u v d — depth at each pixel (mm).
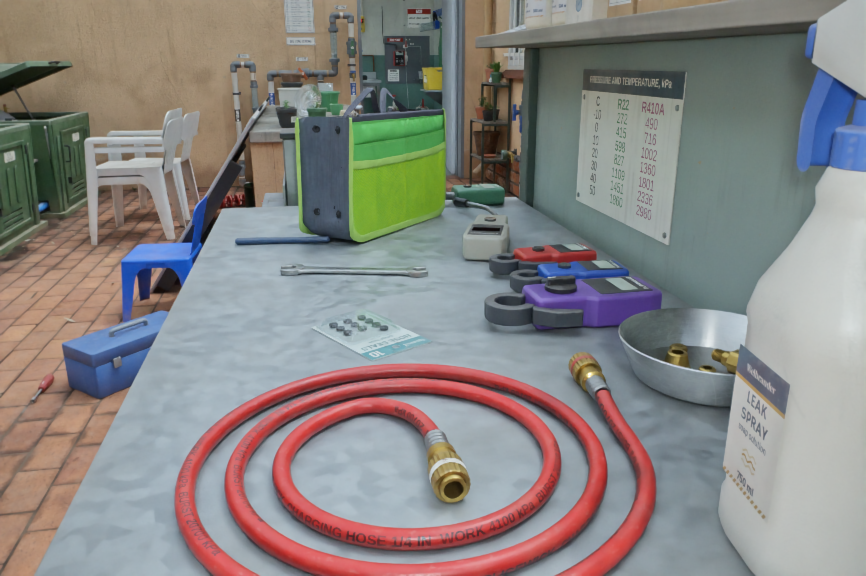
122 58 6184
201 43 6261
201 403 558
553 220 1191
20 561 1660
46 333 3061
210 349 663
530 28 1079
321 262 949
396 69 9325
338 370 588
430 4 9168
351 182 988
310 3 6319
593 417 533
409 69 9355
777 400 337
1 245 4393
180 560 382
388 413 532
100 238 4718
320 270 894
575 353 649
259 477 458
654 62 856
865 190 307
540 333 697
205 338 689
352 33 6352
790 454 333
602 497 424
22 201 4731
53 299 3502
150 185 4572
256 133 3441
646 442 497
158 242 4604
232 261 956
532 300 708
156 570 374
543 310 687
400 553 386
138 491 444
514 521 402
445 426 521
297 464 472
